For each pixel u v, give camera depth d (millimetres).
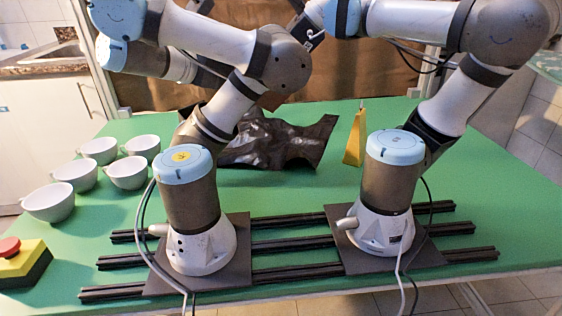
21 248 544
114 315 527
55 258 589
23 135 1496
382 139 479
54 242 625
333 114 1128
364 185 514
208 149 525
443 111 492
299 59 400
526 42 314
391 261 523
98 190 775
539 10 301
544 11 300
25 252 535
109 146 910
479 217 642
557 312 712
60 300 511
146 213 692
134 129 1081
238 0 1037
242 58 397
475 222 630
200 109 531
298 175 799
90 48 1021
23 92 1274
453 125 495
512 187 723
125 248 604
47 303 507
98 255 592
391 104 1190
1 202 1690
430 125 504
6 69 1183
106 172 778
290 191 742
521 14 308
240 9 1053
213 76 568
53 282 542
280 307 1227
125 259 555
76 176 797
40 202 690
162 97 1178
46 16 1650
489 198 692
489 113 1568
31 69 1193
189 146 483
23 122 1343
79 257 589
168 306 509
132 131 1067
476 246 576
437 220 639
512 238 589
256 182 779
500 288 1263
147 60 483
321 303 1235
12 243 522
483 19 333
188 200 448
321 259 564
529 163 1562
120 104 1181
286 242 581
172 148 480
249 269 520
